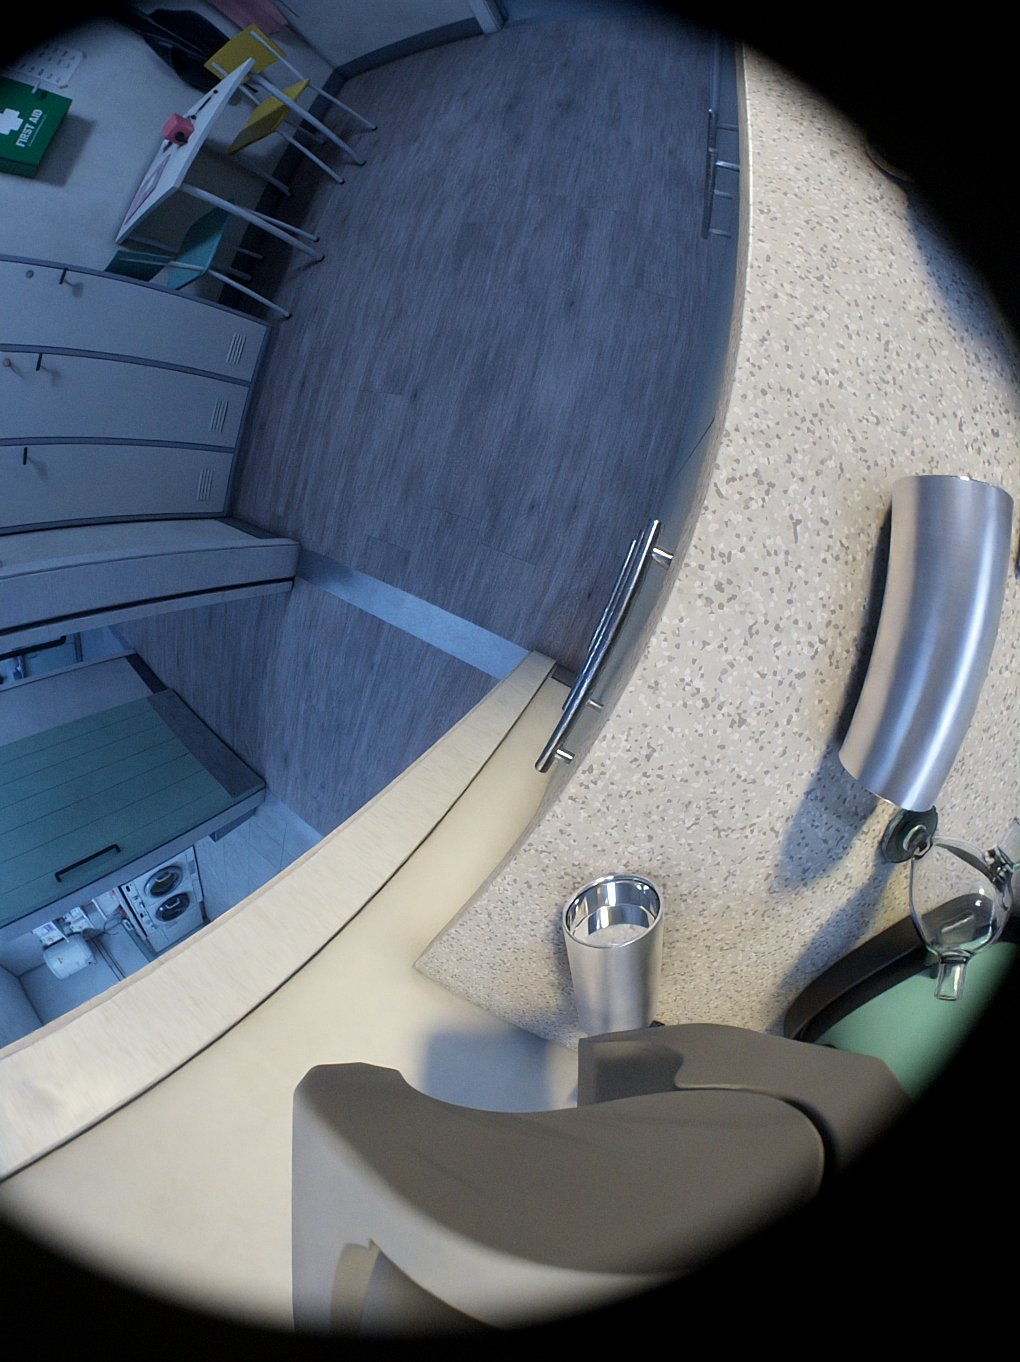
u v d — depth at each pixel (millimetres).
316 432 1291
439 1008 227
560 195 579
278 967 226
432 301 932
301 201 1029
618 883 147
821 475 73
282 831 2008
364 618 1352
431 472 1098
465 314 896
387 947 275
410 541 1190
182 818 1553
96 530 1054
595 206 547
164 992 173
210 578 1160
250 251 1209
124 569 888
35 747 1487
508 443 954
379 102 618
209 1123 98
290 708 1685
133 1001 155
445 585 1160
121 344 826
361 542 1290
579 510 899
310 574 1447
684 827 128
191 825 1553
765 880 104
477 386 952
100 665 2380
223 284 1248
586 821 155
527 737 653
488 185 667
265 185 966
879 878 62
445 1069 174
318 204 995
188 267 802
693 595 115
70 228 547
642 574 212
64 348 681
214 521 1502
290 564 1441
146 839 1373
